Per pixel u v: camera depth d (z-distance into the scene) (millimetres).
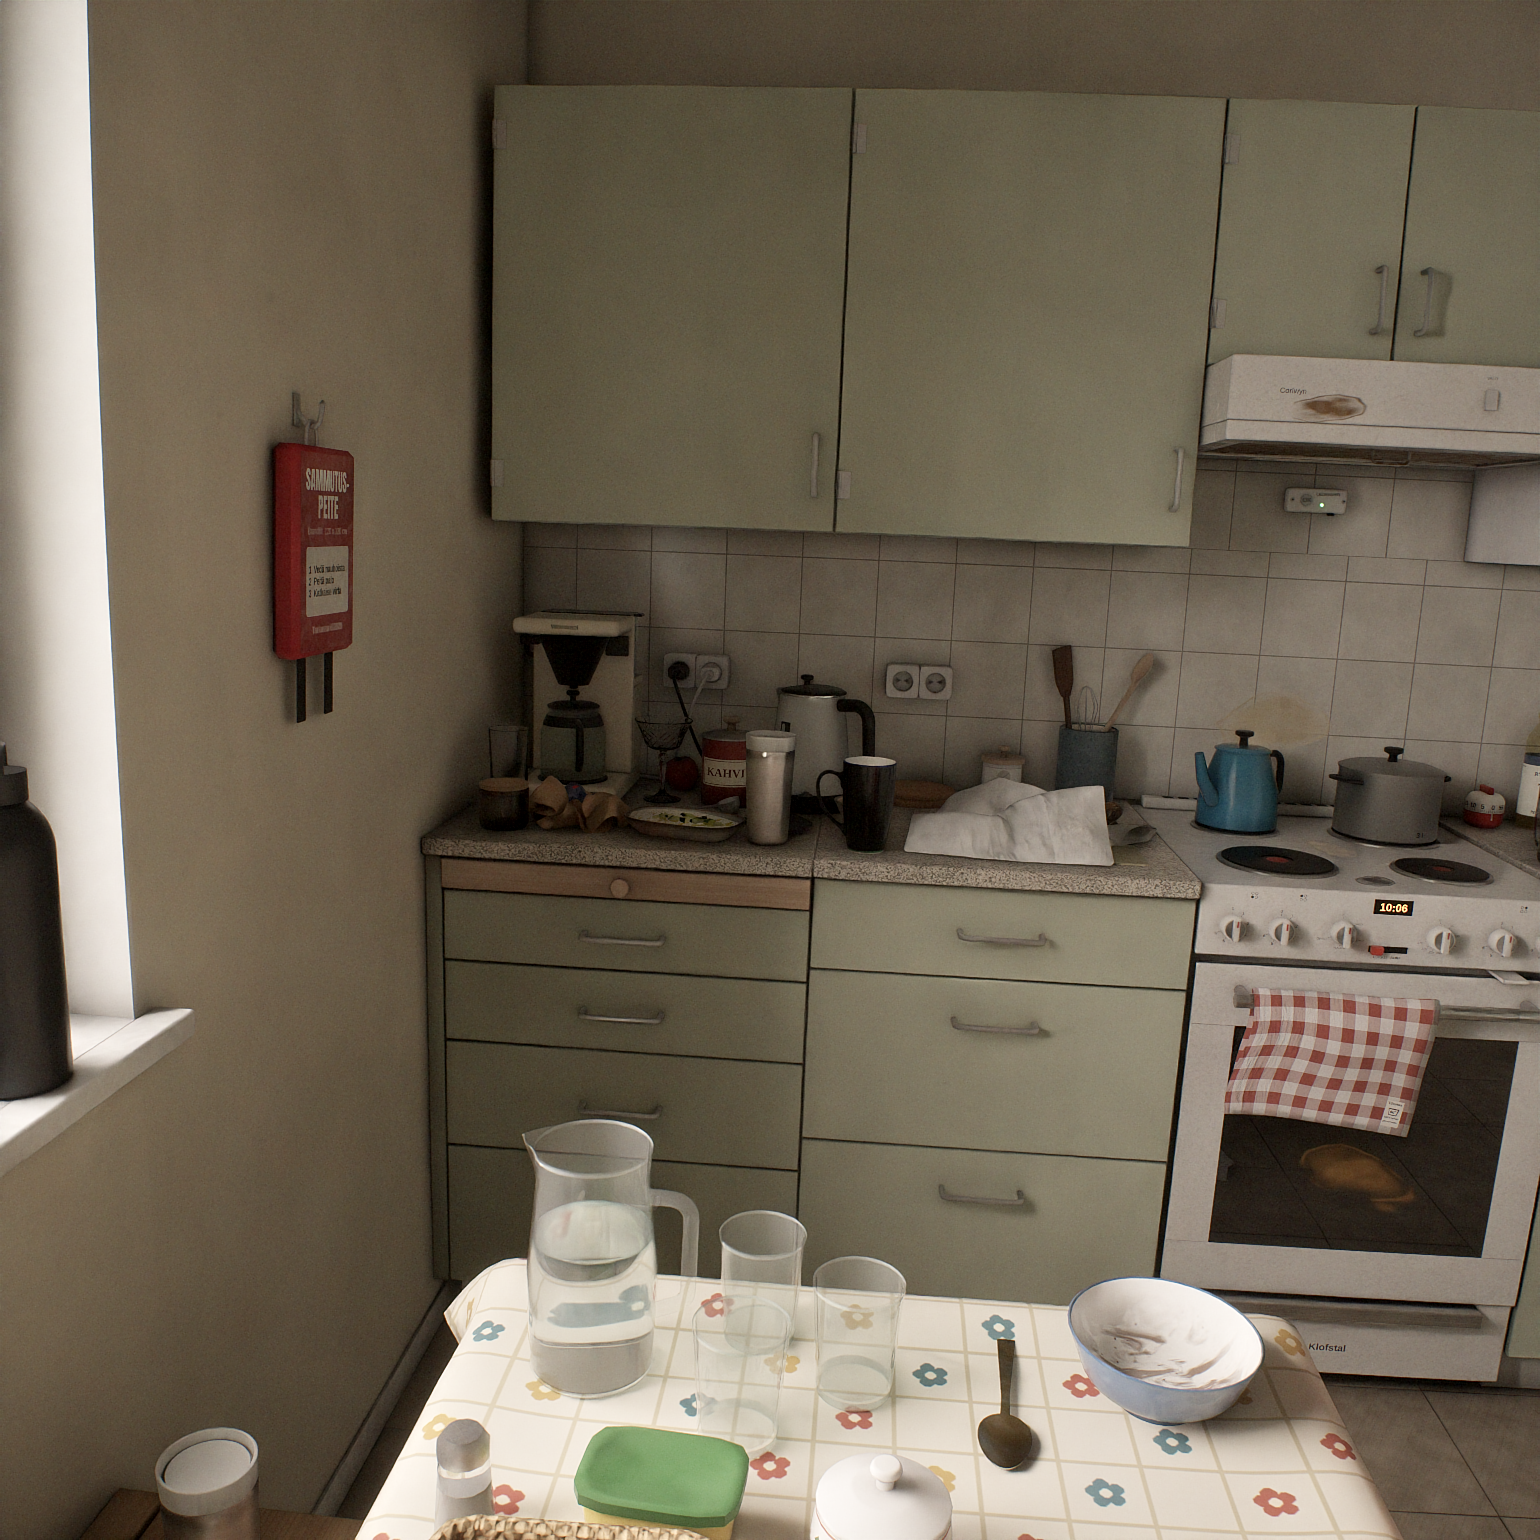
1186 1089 2036
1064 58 2320
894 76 2350
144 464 1214
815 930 2044
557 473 2210
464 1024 2124
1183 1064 2074
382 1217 1961
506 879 2054
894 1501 783
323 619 1560
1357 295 2052
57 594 1171
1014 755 2522
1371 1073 1918
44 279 1117
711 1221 2154
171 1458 1059
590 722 2304
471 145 2102
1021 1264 2124
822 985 2060
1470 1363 2096
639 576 2556
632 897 2042
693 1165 2138
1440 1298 2068
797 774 2317
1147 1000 2022
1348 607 2456
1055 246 2076
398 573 1896
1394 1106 1934
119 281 1153
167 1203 1324
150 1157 1287
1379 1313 2056
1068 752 2446
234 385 1377
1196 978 2001
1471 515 2398
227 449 1371
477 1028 2123
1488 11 2245
